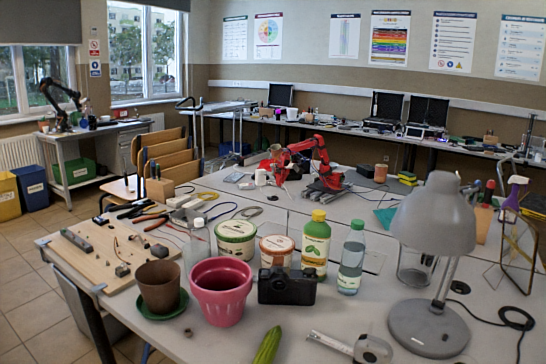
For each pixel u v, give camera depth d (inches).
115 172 133.59
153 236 42.10
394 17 139.02
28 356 49.46
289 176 66.56
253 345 25.29
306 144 55.17
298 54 170.32
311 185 60.24
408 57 141.54
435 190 14.48
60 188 115.15
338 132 135.96
